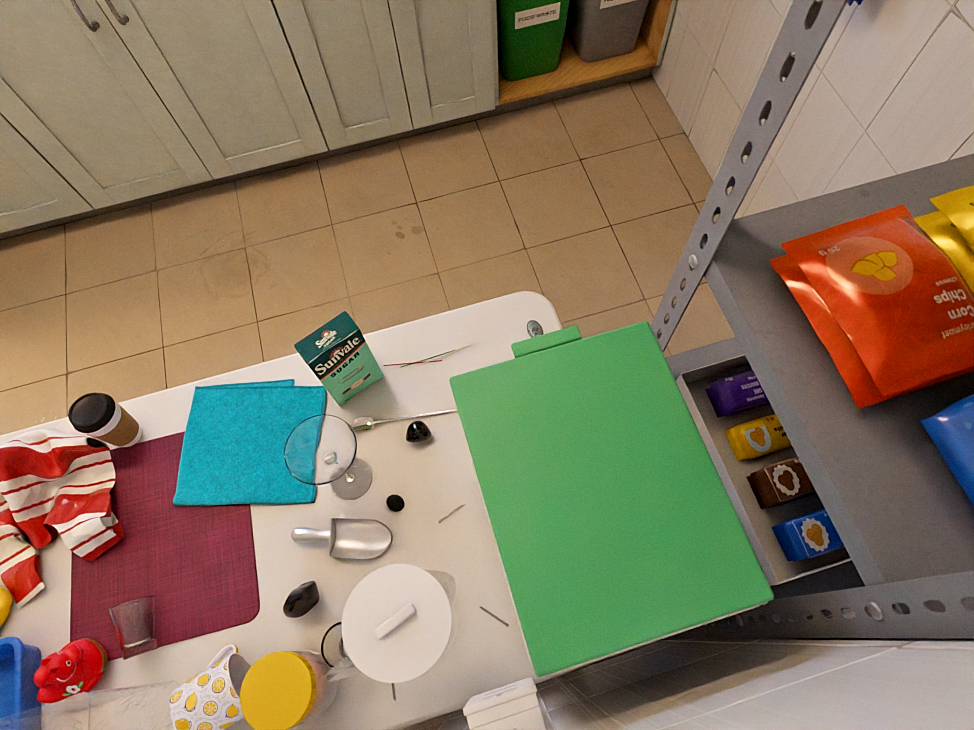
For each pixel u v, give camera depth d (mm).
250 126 1926
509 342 1053
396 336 1066
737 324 558
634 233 2022
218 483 960
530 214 2069
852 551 481
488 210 2082
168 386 1860
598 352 588
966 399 457
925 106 1225
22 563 918
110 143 1838
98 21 1523
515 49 2043
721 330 1867
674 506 526
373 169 2173
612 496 532
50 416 1835
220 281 2007
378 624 670
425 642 662
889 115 1315
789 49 389
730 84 1840
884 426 498
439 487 956
